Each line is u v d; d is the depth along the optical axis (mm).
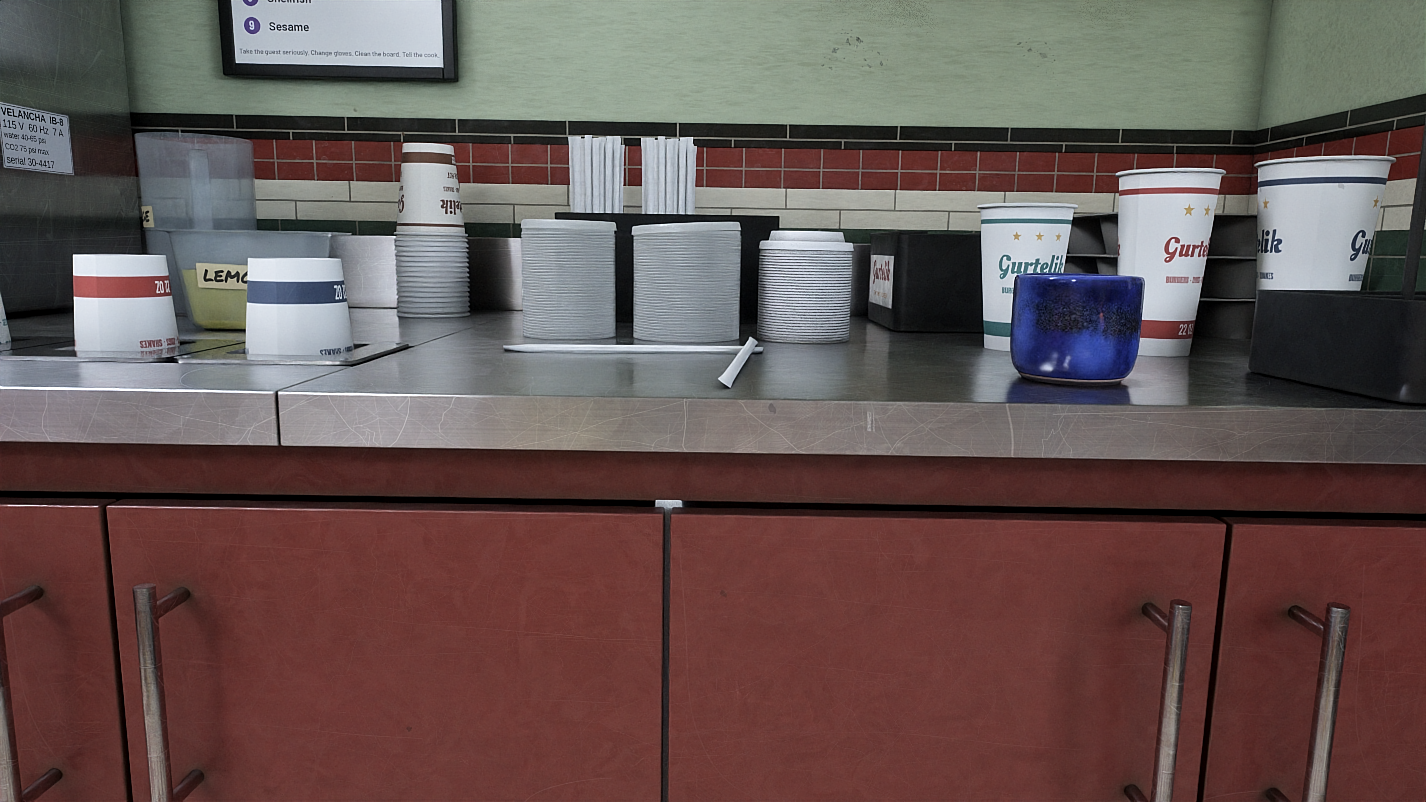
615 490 597
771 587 587
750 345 752
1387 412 556
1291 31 1177
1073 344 619
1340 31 1085
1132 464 593
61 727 604
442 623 592
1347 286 793
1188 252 800
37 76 1056
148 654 550
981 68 1234
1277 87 1203
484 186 1260
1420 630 590
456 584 587
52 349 709
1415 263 633
